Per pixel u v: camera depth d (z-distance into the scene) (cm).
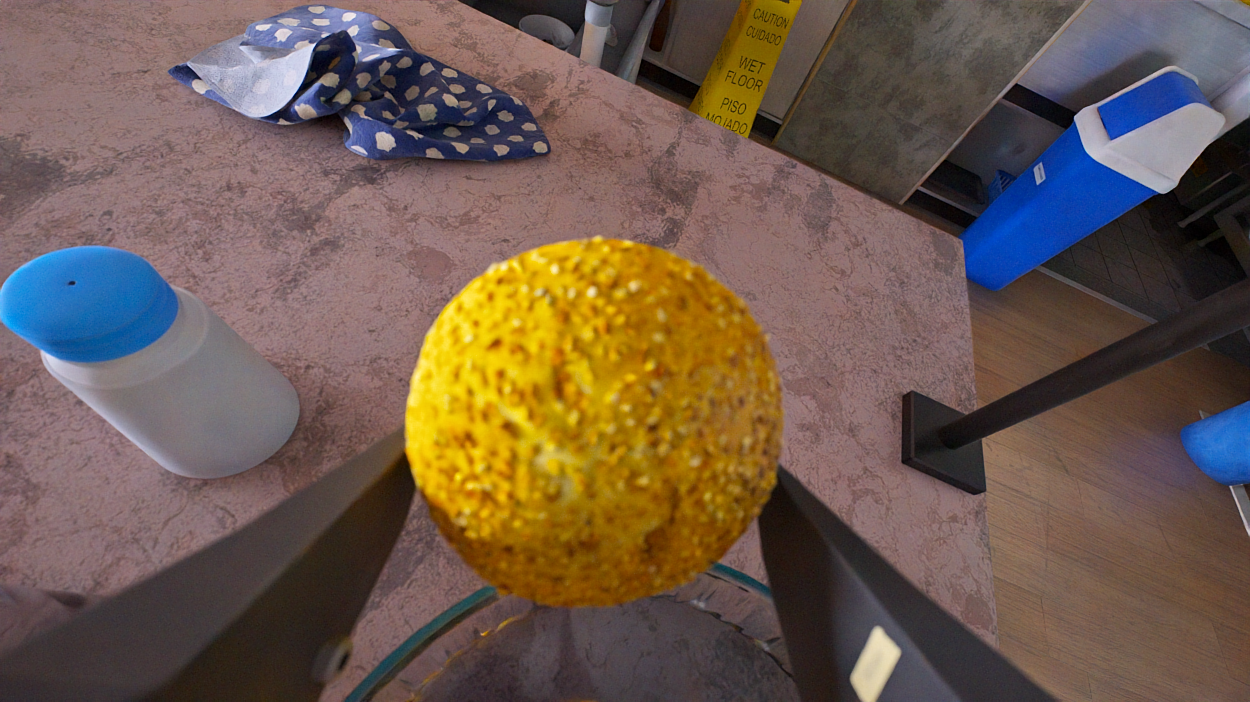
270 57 35.1
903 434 35.2
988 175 222.4
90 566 20.3
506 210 36.3
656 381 7.0
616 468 7.1
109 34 34.6
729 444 7.7
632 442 7.1
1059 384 27.4
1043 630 128.9
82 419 22.8
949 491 34.1
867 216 48.6
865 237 46.7
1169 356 23.5
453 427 7.1
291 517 6.6
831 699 8.1
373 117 34.1
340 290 29.5
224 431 20.8
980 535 33.0
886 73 178.6
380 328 28.9
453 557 24.0
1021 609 130.3
